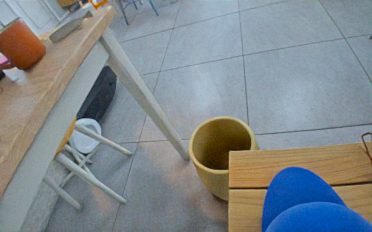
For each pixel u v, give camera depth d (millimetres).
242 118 1049
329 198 326
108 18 514
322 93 976
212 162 917
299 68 1125
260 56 1295
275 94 1072
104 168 1150
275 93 1076
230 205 395
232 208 391
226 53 1432
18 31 399
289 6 1543
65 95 413
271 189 373
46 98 335
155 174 1015
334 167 369
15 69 488
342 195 334
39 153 345
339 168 364
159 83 1477
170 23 2044
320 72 1058
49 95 341
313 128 884
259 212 369
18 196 298
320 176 369
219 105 1156
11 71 492
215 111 1138
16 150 277
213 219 794
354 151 372
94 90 1395
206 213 818
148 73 1608
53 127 379
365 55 1017
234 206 392
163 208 891
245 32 1515
